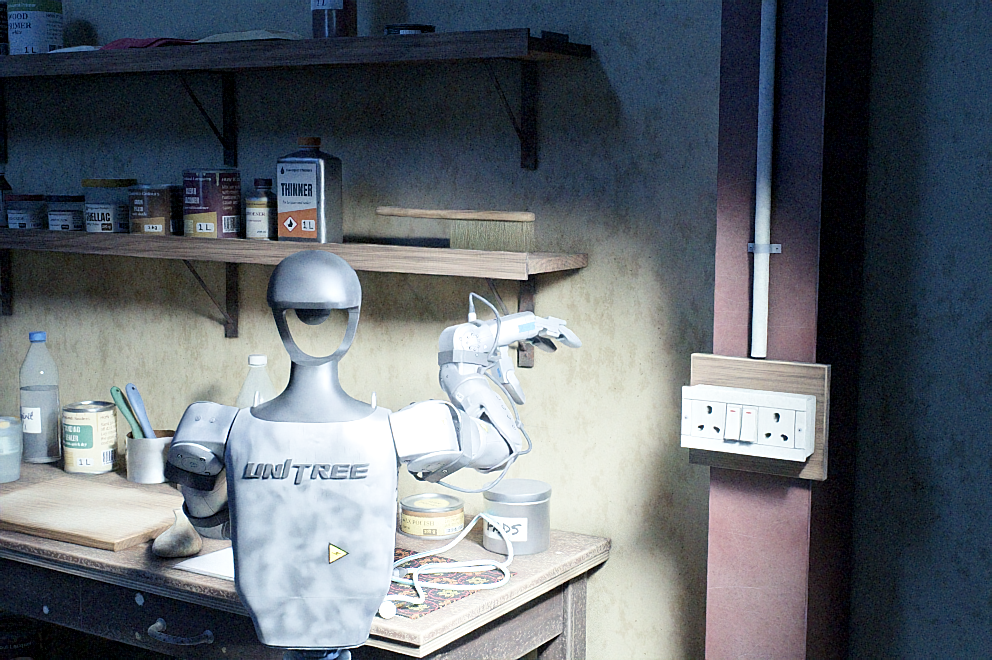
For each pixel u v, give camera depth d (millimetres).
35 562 2275
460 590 2032
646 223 2236
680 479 2250
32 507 2437
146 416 2746
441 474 1730
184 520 2201
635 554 2309
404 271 2242
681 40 2171
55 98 2948
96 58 2570
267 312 2690
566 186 2307
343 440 1646
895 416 2050
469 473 2473
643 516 2294
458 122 2409
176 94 2759
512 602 2065
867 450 2079
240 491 1656
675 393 2239
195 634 2114
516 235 2222
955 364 1996
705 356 1957
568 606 2278
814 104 1853
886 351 2048
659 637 2301
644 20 2201
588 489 2345
